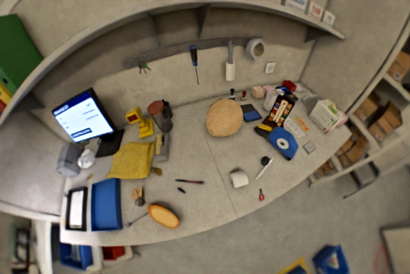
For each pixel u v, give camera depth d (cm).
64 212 29.4
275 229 93.0
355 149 63.2
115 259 51.2
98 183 41.5
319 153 49.5
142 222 35.2
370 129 43.6
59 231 31.4
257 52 57.2
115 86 46.9
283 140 45.3
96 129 41.9
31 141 21.3
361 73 37.1
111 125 43.9
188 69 57.3
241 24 44.7
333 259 47.6
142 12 18.5
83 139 42.8
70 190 36.6
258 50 56.5
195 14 36.1
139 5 15.7
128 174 44.1
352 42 33.4
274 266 68.7
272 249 80.6
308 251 70.2
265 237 89.5
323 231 79.1
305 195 109.7
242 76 72.9
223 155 52.6
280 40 56.4
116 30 28.5
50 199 25.4
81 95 29.8
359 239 53.7
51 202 25.3
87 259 30.2
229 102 52.6
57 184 34.2
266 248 82.2
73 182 41.4
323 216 89.8
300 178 43.3
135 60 41.6
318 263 52.6
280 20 44.9
